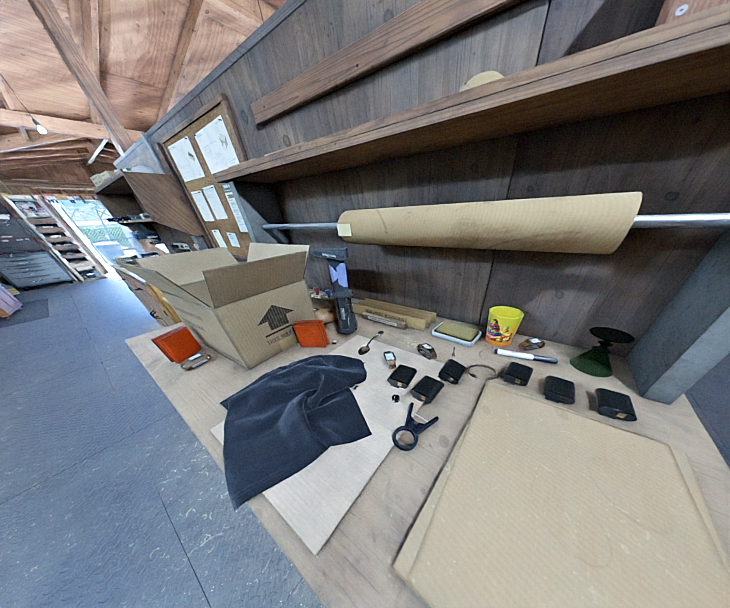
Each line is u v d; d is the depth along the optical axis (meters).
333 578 0.242
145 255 1.986
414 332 0.715
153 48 2.314
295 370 0.519
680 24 0.222
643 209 0.415
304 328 0.622
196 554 0.763
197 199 1.374
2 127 2.866
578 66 0.267
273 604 0.656
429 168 0.580
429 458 0.352
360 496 0.310
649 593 0.216
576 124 0.408
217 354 0.656
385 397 0.467
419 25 0.442
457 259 0.663
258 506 0.305
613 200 0.340
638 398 0.437
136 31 2.131
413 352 0.615
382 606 0.223
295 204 0.929
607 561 0.236
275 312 0.598
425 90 0.503
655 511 0.272
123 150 1.694
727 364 1.472
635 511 0.273
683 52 0.228
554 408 0.413
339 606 0.224
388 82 0.534
